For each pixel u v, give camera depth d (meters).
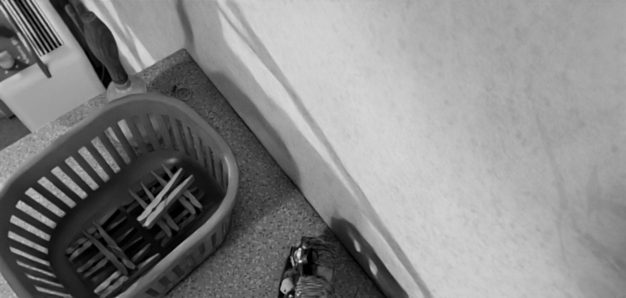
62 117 0.547
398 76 0.236
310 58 0.307
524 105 0.176
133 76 0.499
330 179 0.407
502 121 0.191
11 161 0.526
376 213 0.363
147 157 0.509
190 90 0.555
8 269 0.374
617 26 0.133
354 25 0.242
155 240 0.484
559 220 0.196
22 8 1.114
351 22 0.243
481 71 0.185
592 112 0.153
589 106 0.153
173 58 0.576
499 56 0.173
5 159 0.527
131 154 0.492
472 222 0.255
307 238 0.424
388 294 0.456
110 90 0.492
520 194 0.208
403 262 0.374
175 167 0.501
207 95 0.555
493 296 0.282
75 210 0.487
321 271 0.349
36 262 0.434
